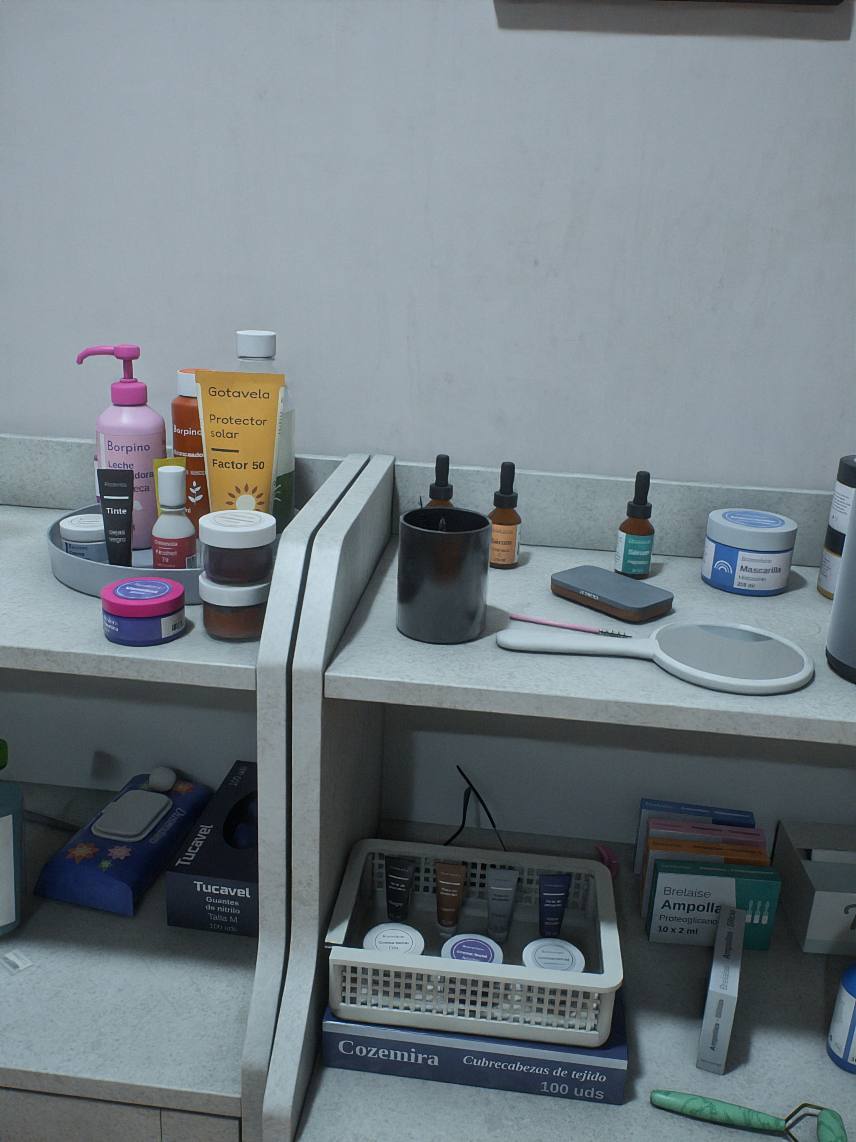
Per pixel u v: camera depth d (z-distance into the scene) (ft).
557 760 3.603
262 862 2.508
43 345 3.396
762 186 2.999
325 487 2.909
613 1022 2.633
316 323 3.273
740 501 3.220
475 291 3.186
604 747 3.566
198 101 3.095
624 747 3.558
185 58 3.059
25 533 3.217
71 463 3.427
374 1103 2.538
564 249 3.117
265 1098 2.387
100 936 3.073
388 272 3.196
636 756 3.564
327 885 2.638
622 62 2.934
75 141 3.172
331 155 3.103
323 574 2.415
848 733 2.237
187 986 2.891
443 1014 2.550
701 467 3.287
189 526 2.768
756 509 3.222
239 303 3.279
